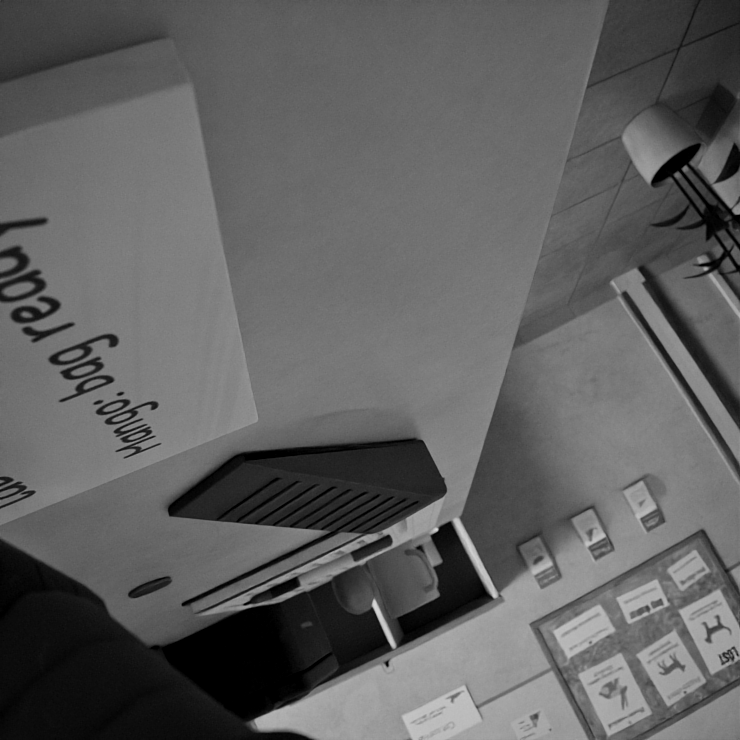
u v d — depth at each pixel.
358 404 0.199
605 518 2.674
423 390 0.219
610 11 1.207
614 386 2.848
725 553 2.562
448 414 0.274
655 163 1.607
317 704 2.579
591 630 2.528
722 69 1.612
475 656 2.566
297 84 0.072
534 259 0.156
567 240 2.239
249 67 0.066
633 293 2.923
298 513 0.234
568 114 0.103
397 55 0.075
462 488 0.609
